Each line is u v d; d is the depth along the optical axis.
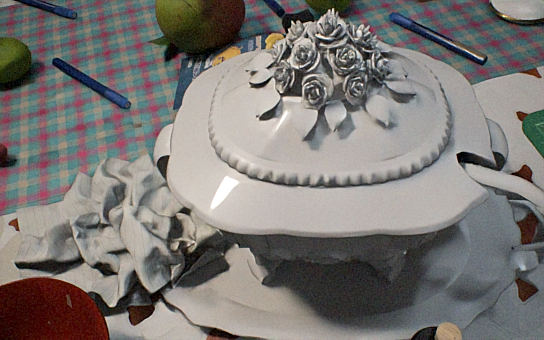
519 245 0.434
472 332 0.411
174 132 0.375
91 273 0.469
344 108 0.309
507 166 0.517
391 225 0.311
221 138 0.337
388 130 0.315
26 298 0.390
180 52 0.675
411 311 0.417
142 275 0.417
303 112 0.310
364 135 0.313
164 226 0.448
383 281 0.432
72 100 0.627
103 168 0.505
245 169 0.326
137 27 0.719
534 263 0.425
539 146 0.528
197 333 0.426
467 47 0.619
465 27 0.668
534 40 0.641
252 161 0.322
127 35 0.708
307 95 0.308
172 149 0.365
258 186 0.324
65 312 0.395
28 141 0.586
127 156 0.560
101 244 0.444
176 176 0.347
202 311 0.422
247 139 0.326
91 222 0.472
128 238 0.428
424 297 0.426
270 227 0.316
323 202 0.316
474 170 0.334
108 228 0.469
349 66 0.303
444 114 0.338
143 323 0.435
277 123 0.320
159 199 0.491
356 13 0.705
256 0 0.743
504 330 0.410
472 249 0.451
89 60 0.677
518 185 0.322
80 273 0.468
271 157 0.318
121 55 0.679
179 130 0.374
